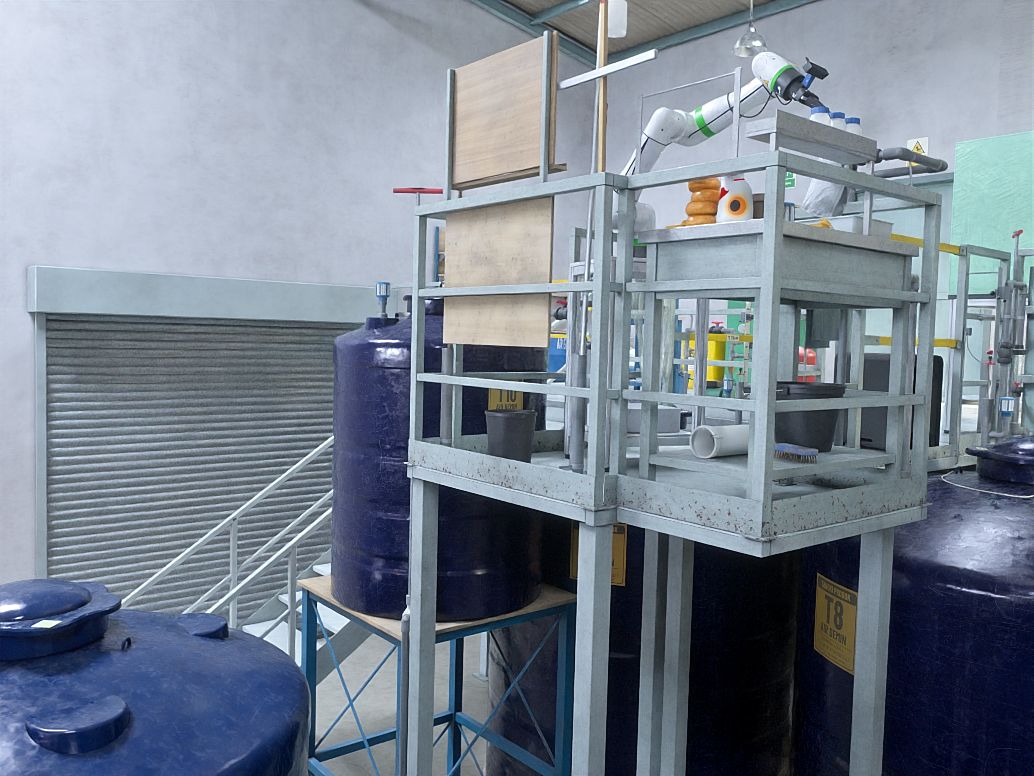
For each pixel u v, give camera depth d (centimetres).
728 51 985.9
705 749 449.1
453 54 988.5
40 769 233.2
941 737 301.3
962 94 787.4
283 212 871.5
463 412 384.0
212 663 299.0
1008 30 756.6
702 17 998.7
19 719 246.8
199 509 839.1
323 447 670.8
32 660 273.0
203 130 816.7
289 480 897.9
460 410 367.1
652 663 383.7
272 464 883.7
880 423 431.8
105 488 785.7
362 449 394.2
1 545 731.7
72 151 747.7
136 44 775.0
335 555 414.7
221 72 824.1
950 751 299.1
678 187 1045.3
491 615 395.9
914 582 307.2
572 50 1094.6
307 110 881.1
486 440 381.9
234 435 856.8
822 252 259.1
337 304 878.1
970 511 327.6
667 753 377.7
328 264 906.1
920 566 307.4
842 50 877.7
